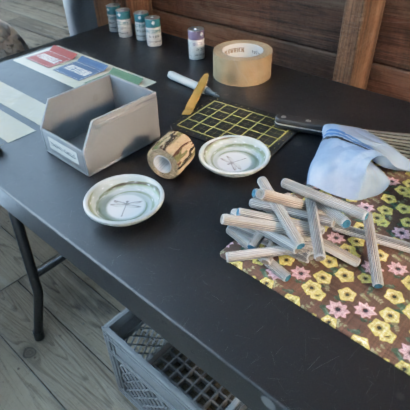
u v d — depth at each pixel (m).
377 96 0.764
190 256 0.480
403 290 0.433
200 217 0.530
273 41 1.012
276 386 0.362
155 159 0.581
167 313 0.423
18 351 1.245
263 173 0.597
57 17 3.746
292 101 0.760
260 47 0.837
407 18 0.797
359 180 0.524
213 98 0.772
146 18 0.959
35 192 0.580
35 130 0.708
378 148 0.562
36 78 0.873
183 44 0.996
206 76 0.801
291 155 0.629
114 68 0.877
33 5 4.065
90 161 0.592
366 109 0.729
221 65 0.806
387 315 0.411
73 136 0.679
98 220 0.497
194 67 0.890
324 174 0.543
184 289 0.445
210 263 0.471
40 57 0.956
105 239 0.506
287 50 0.998
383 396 0.353
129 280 0.456
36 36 3.376
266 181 0.464
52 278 1.455
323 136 0.622
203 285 0.448
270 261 0.445
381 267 0.457
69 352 1.238
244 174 0.561
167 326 0.428
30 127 0.716
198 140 0.669
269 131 0.677
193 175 0.598
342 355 0.382
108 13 1.053
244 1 1.012
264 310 0.422
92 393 1.142
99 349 1.242
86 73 0.879
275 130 0.679
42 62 0.933
